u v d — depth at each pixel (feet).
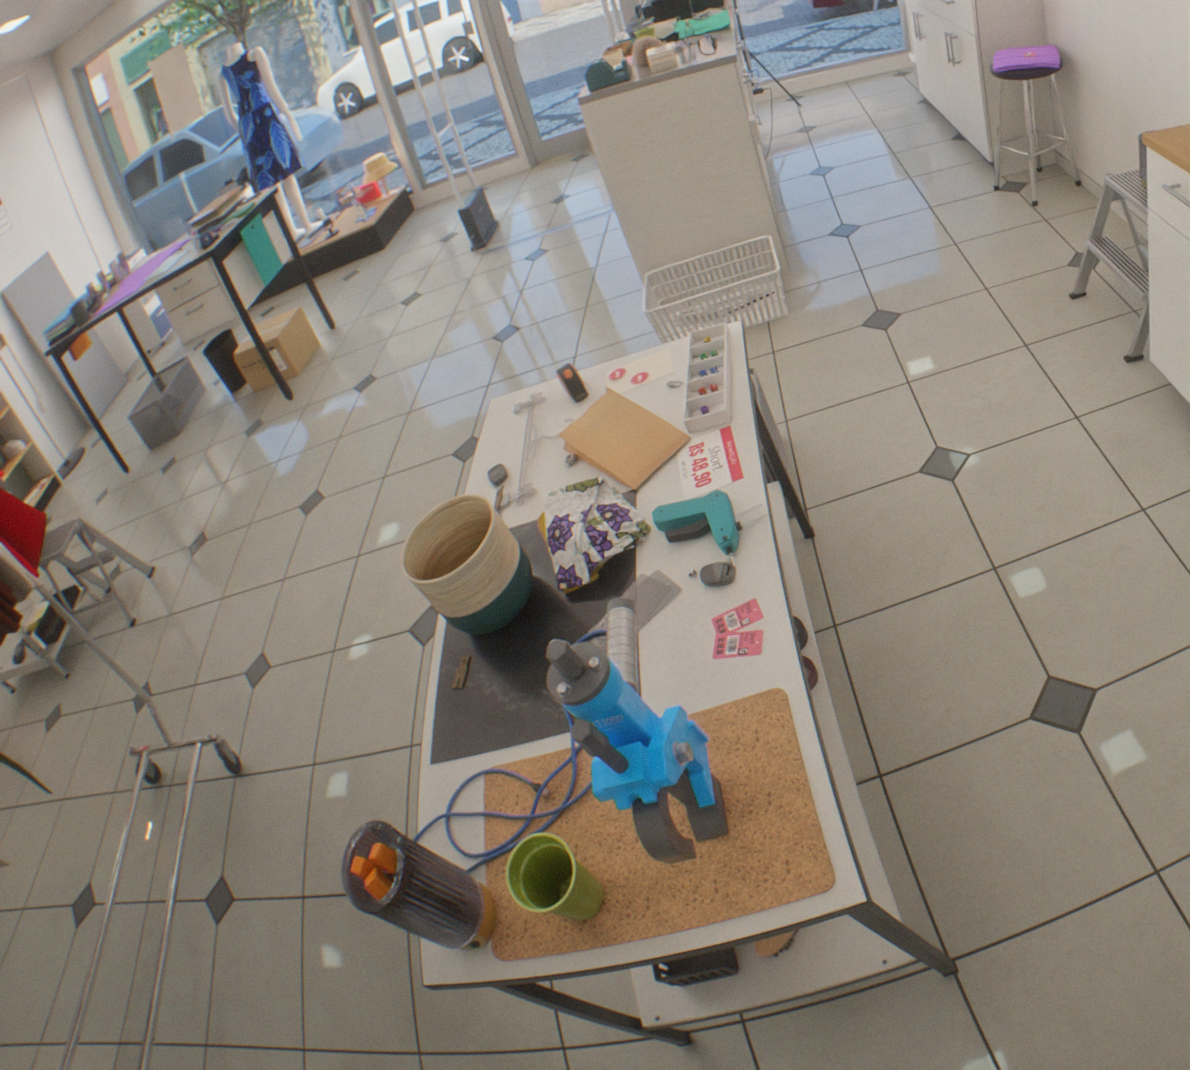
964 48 11.189
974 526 6.079
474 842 1.925
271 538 5.382
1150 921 3.499
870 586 5.572
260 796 2.978
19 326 4.684
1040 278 9.247
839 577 5.641
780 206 11.473
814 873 2.076
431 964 1.430
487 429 4.019
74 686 2.634
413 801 3.524
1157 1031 2.952
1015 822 4.038
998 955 3.339
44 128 5.363
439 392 7.713
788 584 4.811
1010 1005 3.091
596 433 3.834
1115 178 8.117
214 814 2.597
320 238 11.162
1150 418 7.088
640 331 8.680
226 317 6.418
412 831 3.320
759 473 3.729
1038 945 3.393
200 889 1.980
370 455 6.679
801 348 8.241
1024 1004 3.098
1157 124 8.747
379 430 7.067
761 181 8.897
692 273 8.915
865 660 5.016
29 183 5.000
